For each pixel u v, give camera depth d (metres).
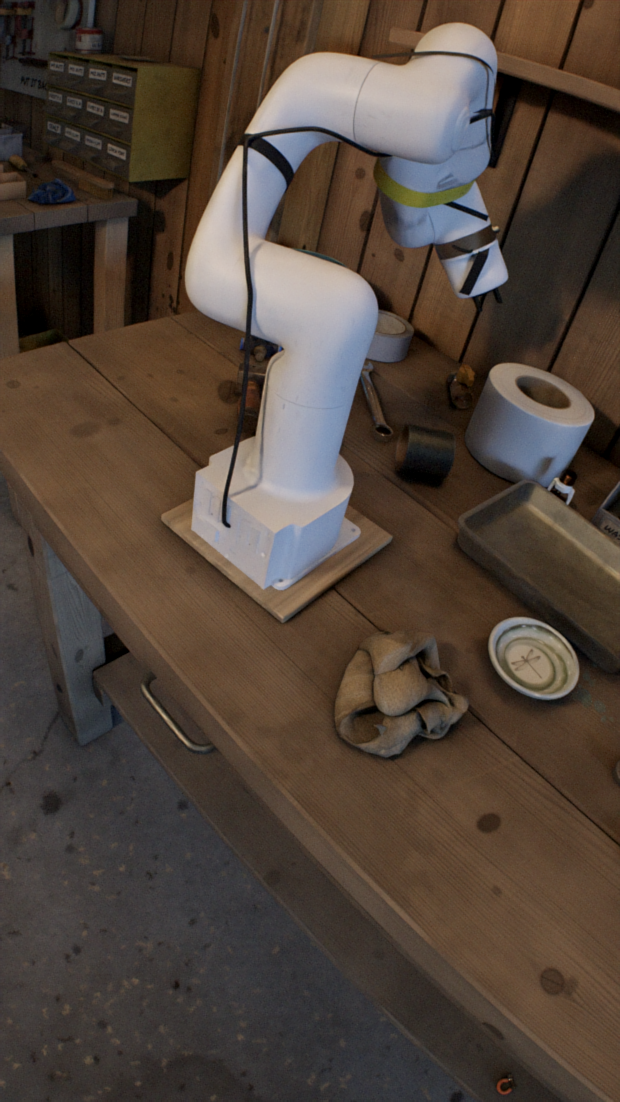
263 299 0.482
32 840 1.146
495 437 0.813
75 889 1.097
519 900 0.434
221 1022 0.972
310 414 0.531
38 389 0.788
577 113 0.751
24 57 1.664
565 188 0.817
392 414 0.900
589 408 0.814
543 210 0.856
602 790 0.517
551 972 0.393
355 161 1.056
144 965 1.022
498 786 0.506
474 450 0.853
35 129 1.855
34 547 0.926
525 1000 0.376
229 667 0.545
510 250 0.924
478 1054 0.780
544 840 0.474
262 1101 0.876
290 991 1.037
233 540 0.599
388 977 0.859
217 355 0.931
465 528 0.689
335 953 0.876
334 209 1.137
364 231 1.110
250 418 0.773
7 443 0.700
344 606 0.621
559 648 0.610
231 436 0.788
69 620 1.032
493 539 0.734
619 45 0.661
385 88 0.452
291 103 0.475
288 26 0.839
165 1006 0.974
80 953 1.010
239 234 0.492
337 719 0.517
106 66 1.273
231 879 1.181
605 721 0.574
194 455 0.747
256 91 0.943
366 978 0.853
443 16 0.812
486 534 0.738
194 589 0.600
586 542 0.751
